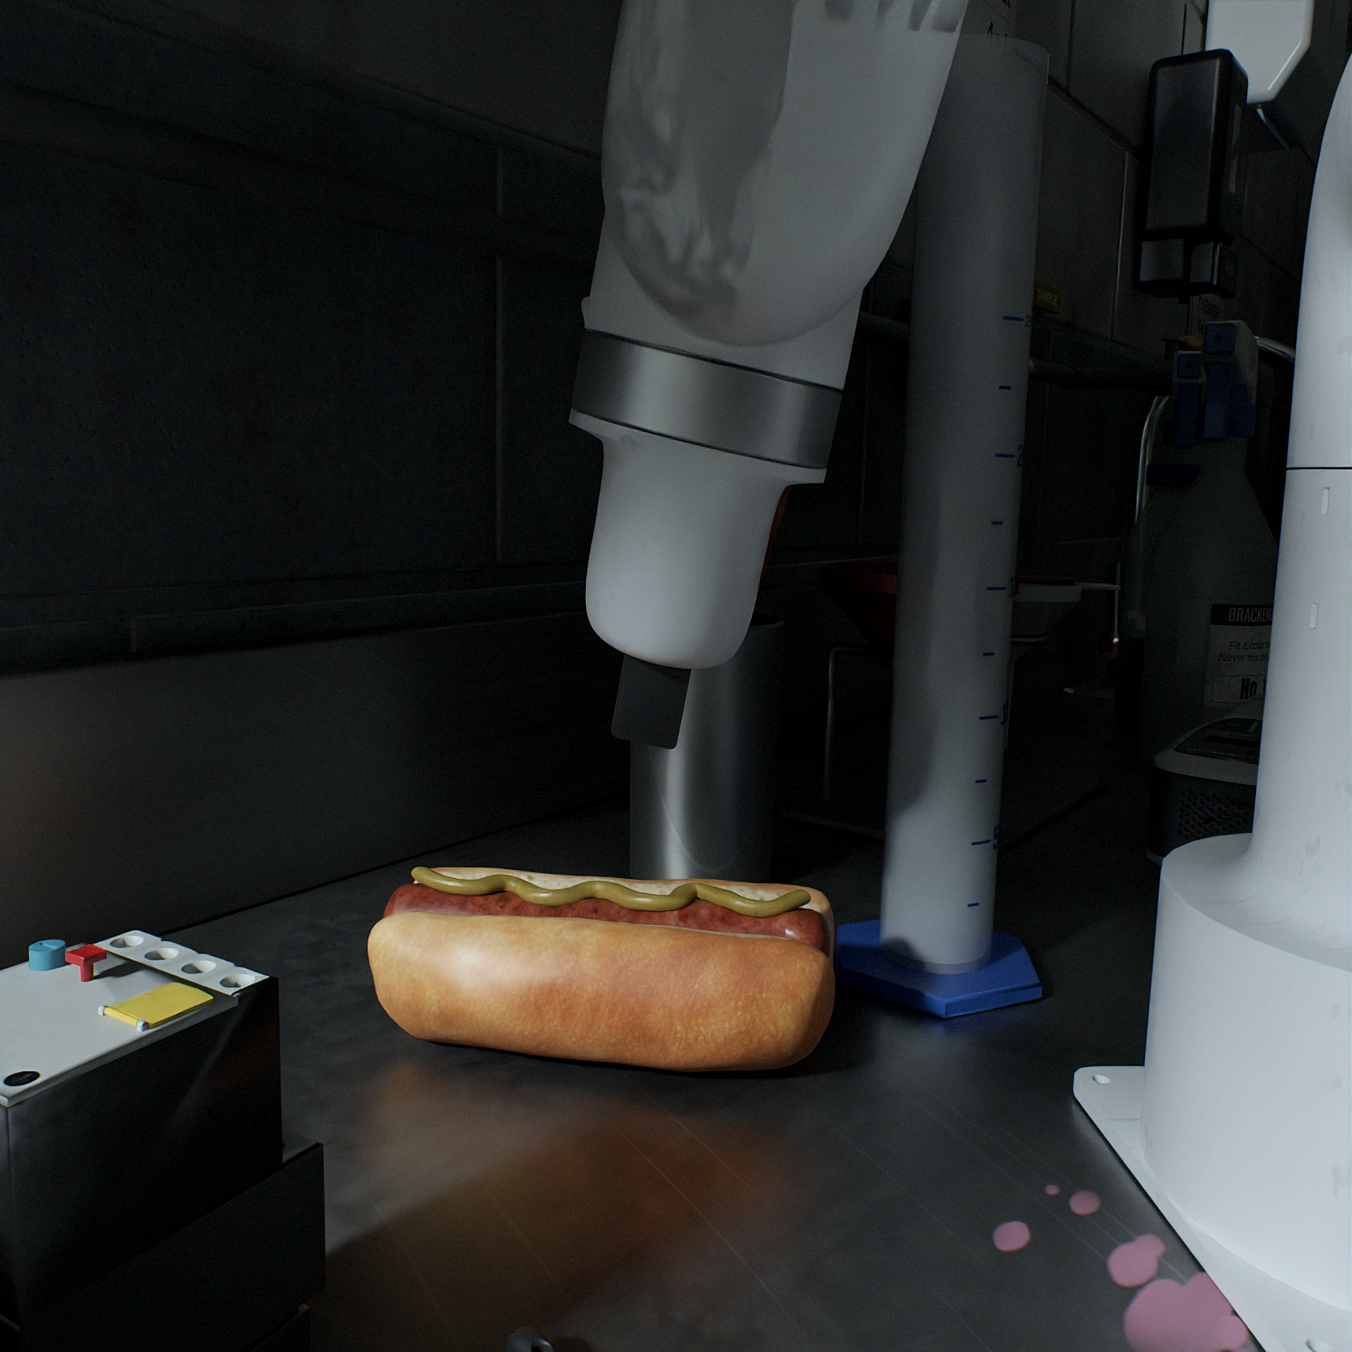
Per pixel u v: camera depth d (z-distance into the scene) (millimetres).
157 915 467
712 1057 357
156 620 481
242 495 506
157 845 464
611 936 364
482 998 362
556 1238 293
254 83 491
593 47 650
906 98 259
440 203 516
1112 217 1368
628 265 290
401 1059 379
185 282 475
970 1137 344
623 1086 367
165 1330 202
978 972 442
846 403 914
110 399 456
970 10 1005
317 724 519
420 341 574
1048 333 1241
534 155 628
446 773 584
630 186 269
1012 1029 413
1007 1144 341
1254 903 298
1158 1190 312
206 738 476
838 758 805
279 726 503
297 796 514
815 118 255
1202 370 896
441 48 567
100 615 465
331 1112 347
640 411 317
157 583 479
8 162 418
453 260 586
